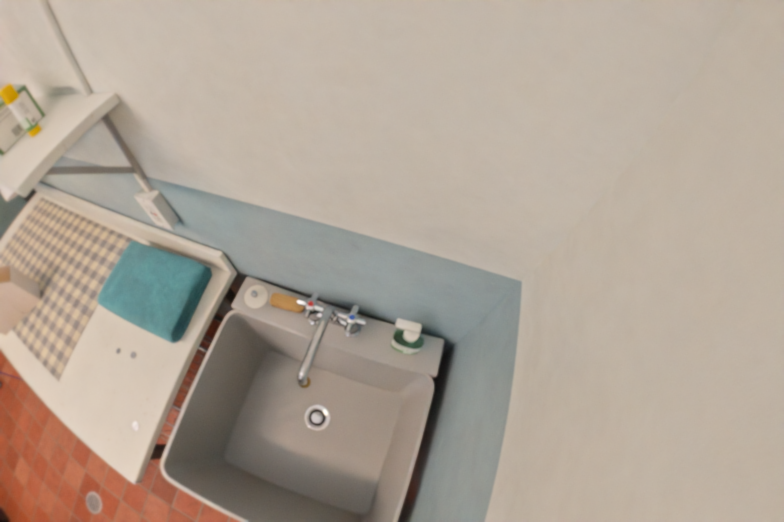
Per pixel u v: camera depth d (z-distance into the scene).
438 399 0.764
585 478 0.172
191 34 0.245
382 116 0.292
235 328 0.788
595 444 0.180
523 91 0.222
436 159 0.319
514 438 0.311
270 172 0.420
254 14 0.220
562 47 0.178
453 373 0.708
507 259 0.426
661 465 0.113
